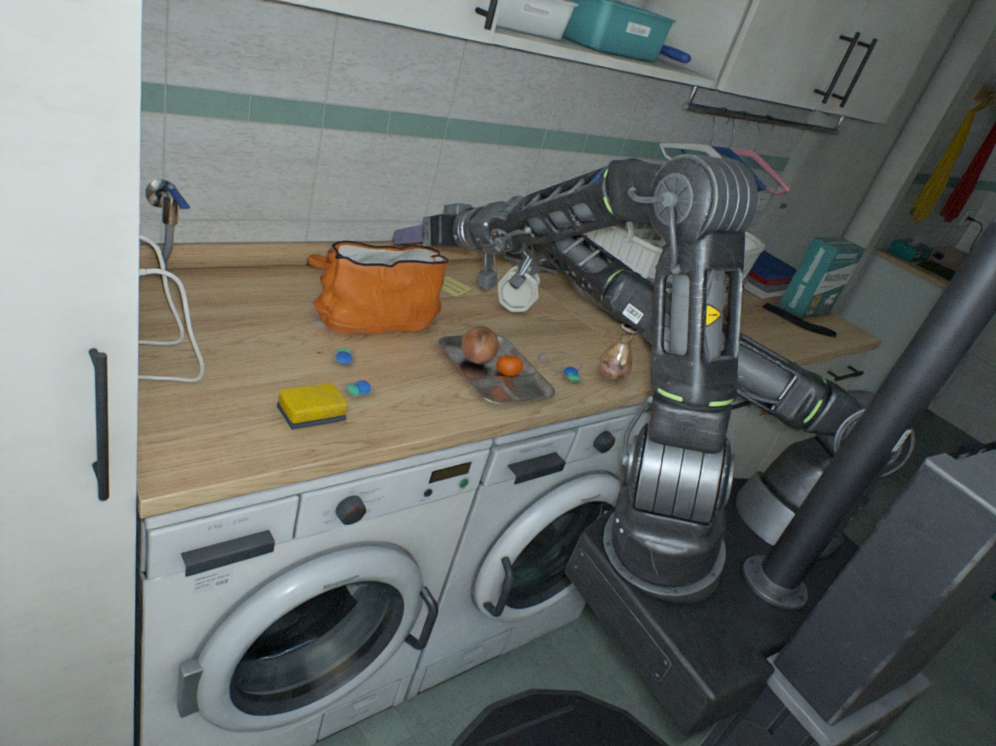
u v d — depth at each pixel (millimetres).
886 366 3406
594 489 1578
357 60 1396
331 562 1196
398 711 1732
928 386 775
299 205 1502
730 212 738
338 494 1139
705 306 752
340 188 1536
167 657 1131
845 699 794
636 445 825
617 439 1588
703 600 909
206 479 960
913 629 727
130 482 888
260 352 1244
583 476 1587
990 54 2913
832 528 886
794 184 2831
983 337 3864
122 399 816
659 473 796
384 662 1459
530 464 1402
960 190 3397
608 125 1891
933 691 2275
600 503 1766
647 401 828
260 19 1253
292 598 1158
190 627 1122
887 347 3392
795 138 2439
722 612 900
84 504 867
